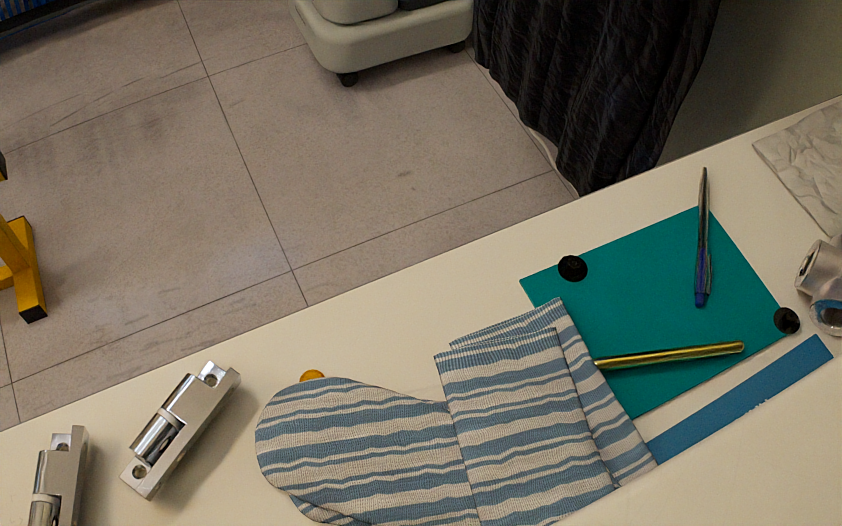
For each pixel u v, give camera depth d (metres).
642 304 0.573
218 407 0.502
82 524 0.469
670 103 0.935
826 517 0.090
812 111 0.702
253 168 1.575
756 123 1.062
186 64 1.738
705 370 0.545
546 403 0.507
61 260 1.439
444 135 1.641
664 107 0.954
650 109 1.007
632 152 1.081
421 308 0.568
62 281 1.414
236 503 0.485
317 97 1.688
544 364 0.529
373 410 0.508
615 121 1.047
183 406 0.486
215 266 1.446
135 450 0.466
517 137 1.647
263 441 0.497
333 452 0.491
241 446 0.506
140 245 1.465
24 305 1.332
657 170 0.649
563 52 1.111
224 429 0.512
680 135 1.253
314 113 1.662
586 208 0.623
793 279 0.595
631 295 0.576
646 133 1.027
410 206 1.538
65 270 1.427
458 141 1.634
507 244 0.601
